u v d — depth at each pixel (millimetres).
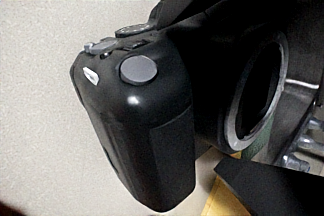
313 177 74
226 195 216
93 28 94
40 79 84
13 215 91
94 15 92
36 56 80
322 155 574
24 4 72
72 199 113
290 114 559
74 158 107
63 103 95
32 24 76
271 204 72
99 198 127
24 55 77
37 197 98
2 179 84
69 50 89
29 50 78
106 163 123
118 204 140
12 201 89
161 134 58
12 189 88
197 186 210
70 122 100
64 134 100
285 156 471
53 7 79
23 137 86
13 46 73
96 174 120
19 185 90
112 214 139
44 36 80
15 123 82
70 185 110
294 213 66
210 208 233
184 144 67
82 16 88
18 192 90
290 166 464
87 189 118
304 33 575
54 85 89
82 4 87
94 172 119
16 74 77
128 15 104
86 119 106
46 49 82
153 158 63
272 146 475
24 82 80
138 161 65
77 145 106
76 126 103
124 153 66
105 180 126
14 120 81
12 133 82
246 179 86
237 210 197
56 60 87
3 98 76
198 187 213
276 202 72
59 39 85
